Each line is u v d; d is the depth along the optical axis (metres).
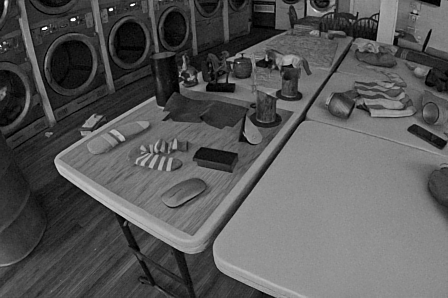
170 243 0.552
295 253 0.482
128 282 1.272
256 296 1.211
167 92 0.977
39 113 2.605
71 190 1.875
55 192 1.853
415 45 1.886
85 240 1.491
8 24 1.932
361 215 0.546
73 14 2.576
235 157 0.699
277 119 0.894
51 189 1.881
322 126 0.868
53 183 1.942
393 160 0.701
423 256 0.435
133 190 0.640
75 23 2.639
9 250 1.236
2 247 1.194
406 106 0.953
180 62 4.500
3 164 1.194
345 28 3.201
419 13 4.974
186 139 0.825
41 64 2.452
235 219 0.560
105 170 0.708
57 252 1.397
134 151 0.748
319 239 0.505
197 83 1.216
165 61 0.911
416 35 5.305
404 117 0.917
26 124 2.485
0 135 1.210
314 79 1.239
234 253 0.490
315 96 1.128
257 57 1.566
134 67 3.645
